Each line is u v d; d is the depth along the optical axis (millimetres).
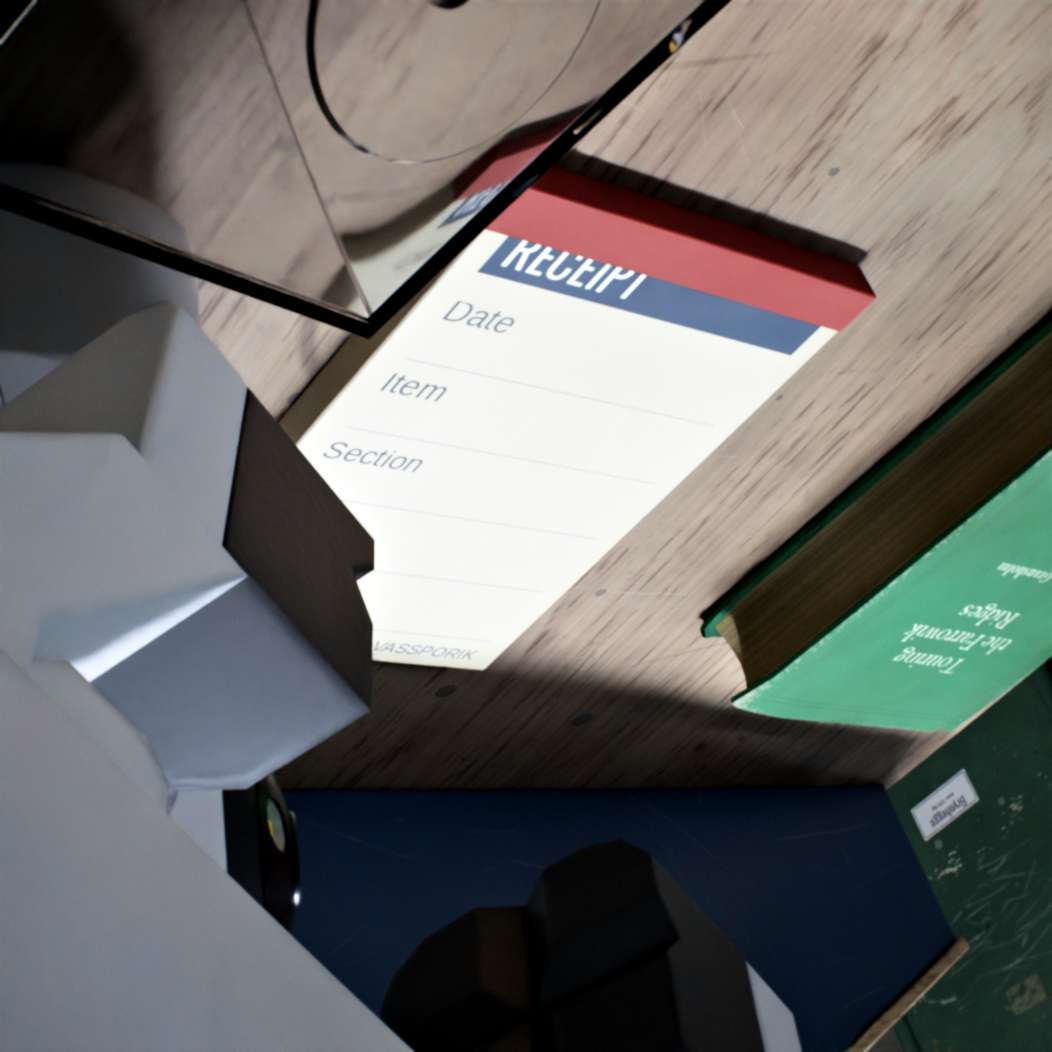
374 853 550
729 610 544
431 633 484
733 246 398
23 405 88
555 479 446
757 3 353
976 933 2357
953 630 541
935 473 506
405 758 557
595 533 472
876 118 392
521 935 105
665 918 98
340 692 78
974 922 2361
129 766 56
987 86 396
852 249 428
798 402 473
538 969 101
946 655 554
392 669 512
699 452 458
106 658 73
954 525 491
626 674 562
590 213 371
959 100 397
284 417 405
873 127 395
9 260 300
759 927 624
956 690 579
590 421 431
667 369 425
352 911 532
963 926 2373
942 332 469
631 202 381
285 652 77
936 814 2421
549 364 408
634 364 419
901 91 388
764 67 368
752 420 472
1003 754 2349
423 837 565
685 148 380
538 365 407
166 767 79
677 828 631
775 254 409
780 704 541
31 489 61
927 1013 2404
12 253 301
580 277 387
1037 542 513
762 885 638
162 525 69
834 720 564
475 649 499
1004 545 507
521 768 590
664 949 97
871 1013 629
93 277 300
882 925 661
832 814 683
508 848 582
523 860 582
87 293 298
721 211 401
